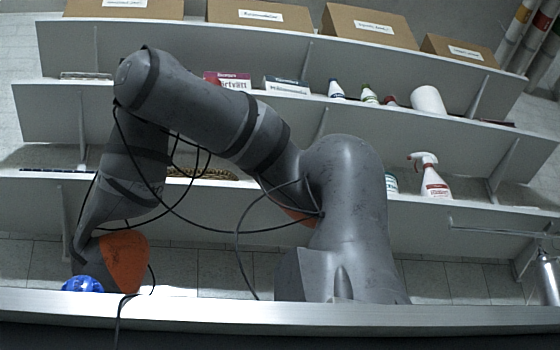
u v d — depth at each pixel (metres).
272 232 1.470
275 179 1.056
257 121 0.995
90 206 1.095
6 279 1.431
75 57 1.755
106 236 1.140
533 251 1.460
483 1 1.901
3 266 1.450
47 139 1.653
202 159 1.702
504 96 1.800
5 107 1.770
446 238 1.477
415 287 1.513
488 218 1.380
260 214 1.398
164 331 0.749
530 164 1.663
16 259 1.465
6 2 2.021
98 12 1.676
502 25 1.992
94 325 0.737
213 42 1.701
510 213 1.354
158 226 1.454
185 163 1.688
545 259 1.021
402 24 1.806
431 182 1.484
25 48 1.944
